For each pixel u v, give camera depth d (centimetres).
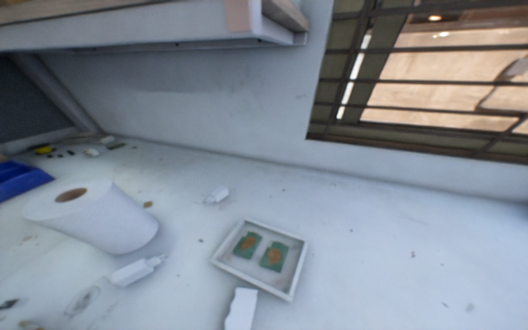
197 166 74.0
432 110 44.2
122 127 98.1
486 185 52.4
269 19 26.3
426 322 29.3
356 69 46.3
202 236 44.2
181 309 31.2
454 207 52.1
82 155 83.8
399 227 46.0
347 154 60.9
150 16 20.3
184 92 65.0
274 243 41.2
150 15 20.2
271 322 29.5
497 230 44.9
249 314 28.8
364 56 45.2
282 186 61.6
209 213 50.9
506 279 34.9
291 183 63.0
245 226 46.4
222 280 35.2
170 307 31.4
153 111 78.9
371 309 30.9
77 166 74.9
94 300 32.5
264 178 65.9
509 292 33.0
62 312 31.0
